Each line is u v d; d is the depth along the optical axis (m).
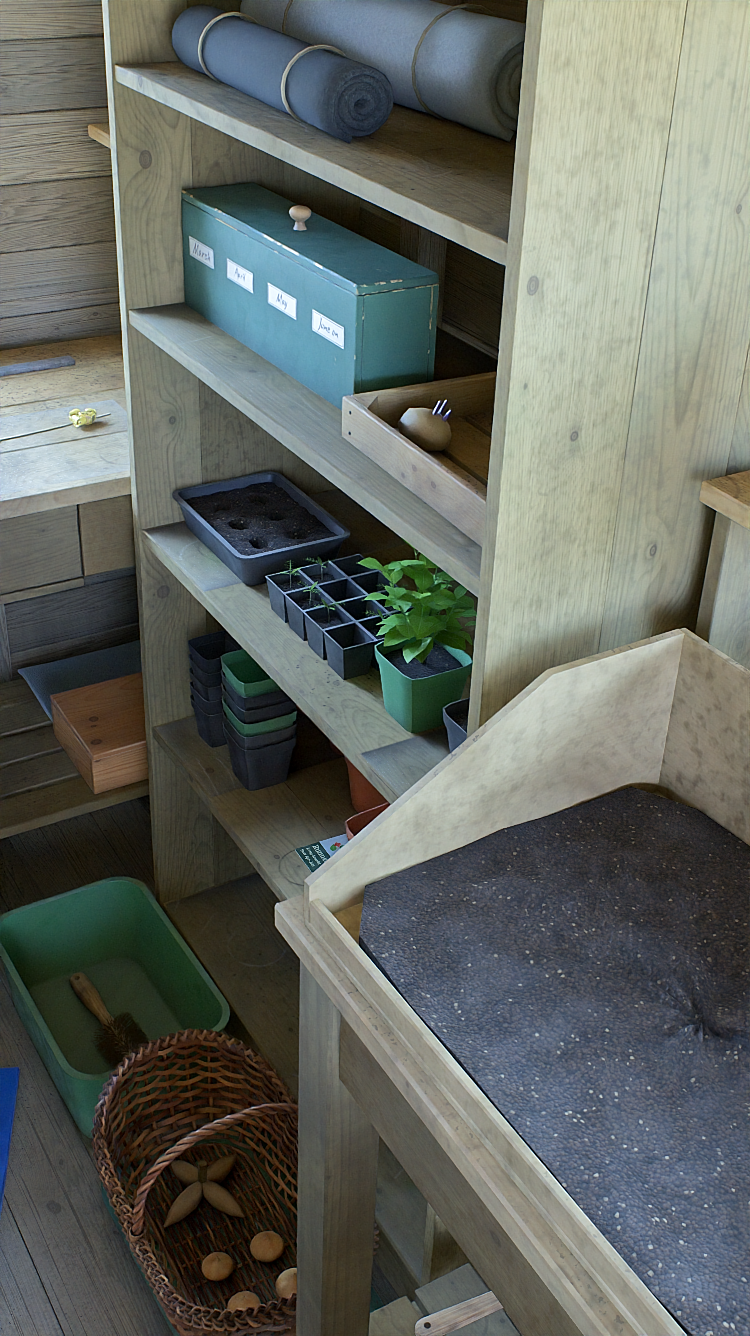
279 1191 2.003
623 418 1.248
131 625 2.941
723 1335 0.895
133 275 1.863
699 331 1.245
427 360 1.609
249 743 2.039
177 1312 1.704
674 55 1.094
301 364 1.665
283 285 1.654
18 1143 2.113
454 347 1.805
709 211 1.186
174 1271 1.889
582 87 1.065
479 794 1.273
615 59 1.068
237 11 1.768
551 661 1.350
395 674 1.608
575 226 1.123
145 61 1.740
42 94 2.352
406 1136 1.200
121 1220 1.847
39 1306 1.893
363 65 1.371
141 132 1.779
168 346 1.792
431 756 1.604
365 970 1.156
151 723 2.228
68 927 2.366
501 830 1.310
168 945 2.295
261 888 2.463
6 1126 2.123
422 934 1.195
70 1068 2.031
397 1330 1.610
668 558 1.366
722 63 1.120
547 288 1.138
